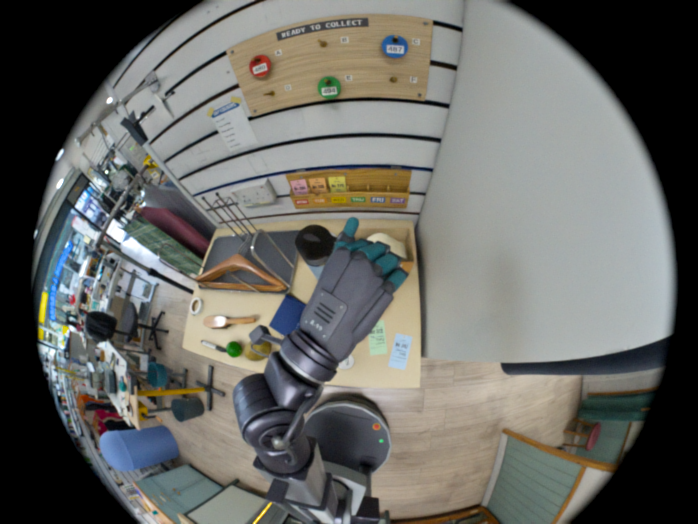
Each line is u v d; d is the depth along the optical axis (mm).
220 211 635
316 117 324
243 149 387
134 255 2139
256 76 193
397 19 86
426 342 511
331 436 926
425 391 1201
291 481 142
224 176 469
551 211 104
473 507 626
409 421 1126
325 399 1235
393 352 506
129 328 999
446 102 253
